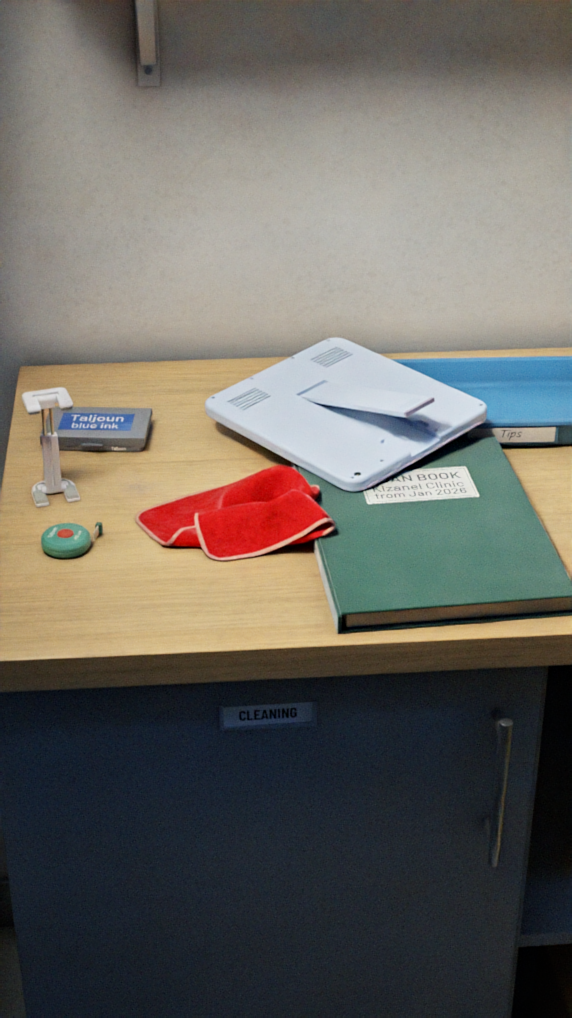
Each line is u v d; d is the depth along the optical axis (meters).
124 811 1.466
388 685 1.416
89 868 1.499
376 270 1.834
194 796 1.464
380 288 1.846
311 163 1.762
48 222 1.771
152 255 1.802
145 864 1.502
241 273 1.822
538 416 1.722
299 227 1.799
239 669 1.369
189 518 1.540
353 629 1.379
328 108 1.732
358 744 1.448
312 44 1.694
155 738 1.425
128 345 1.857
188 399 1.767
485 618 1.394
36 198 1.756
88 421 1.681
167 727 1.420
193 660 1.360
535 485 1.602
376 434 1.614
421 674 1.413
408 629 1.383
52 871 1.497
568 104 1.751
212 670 1.367
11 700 1.390
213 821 1.481
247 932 1.559
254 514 1.486
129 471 1.625
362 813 1.491
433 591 1.395
